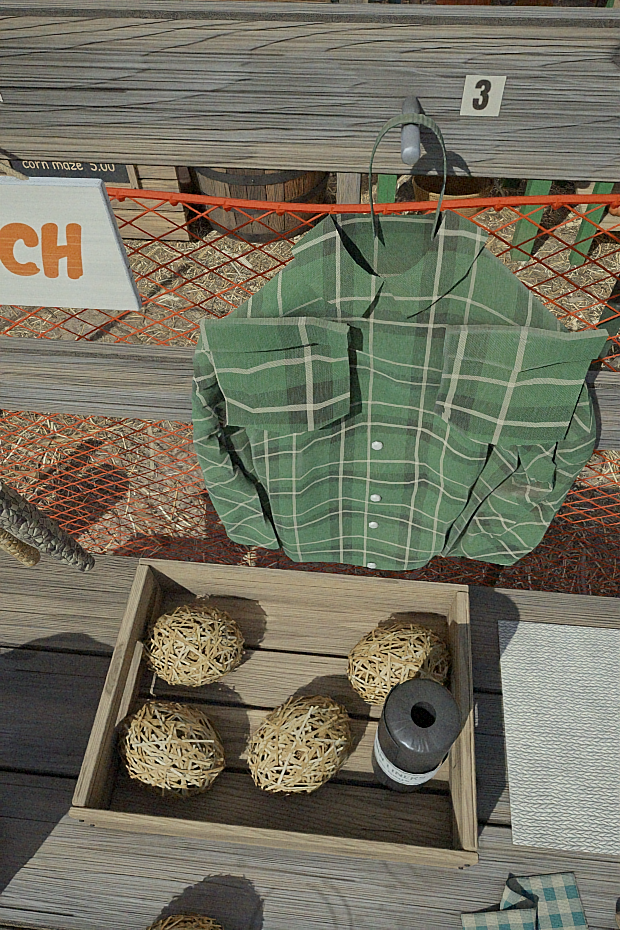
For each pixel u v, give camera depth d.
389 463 0.612
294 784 0.734
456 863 0.670
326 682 0.836
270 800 0.760
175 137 0.413
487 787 0.775
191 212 2.854
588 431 0.514
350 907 0.710
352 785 0.779
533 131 0.387
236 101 0.390
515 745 0.798
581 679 0.841
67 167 2.464
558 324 0.447
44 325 2.466
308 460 0.597
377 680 0.778
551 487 0.575
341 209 0.854
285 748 0.730
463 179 2.822
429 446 0.579
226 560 1.888
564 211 2.801
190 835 0.716
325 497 0.665
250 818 0.750
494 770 0.785
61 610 0.914
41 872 0.735
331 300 0.432
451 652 0.815
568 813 0.755
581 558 1.868
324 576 0.826
